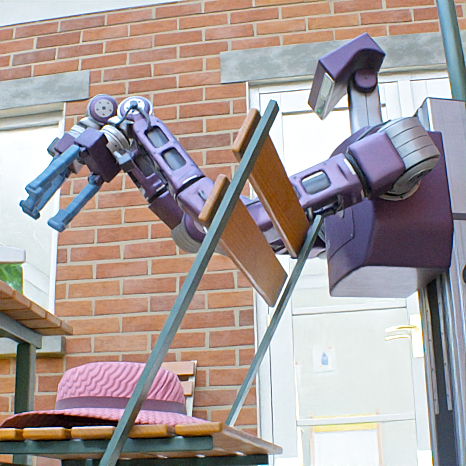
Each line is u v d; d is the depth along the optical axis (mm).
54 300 3187
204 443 859
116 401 984
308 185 1392
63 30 3629
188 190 1421
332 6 3438
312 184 1391
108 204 3290
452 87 1957
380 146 1375
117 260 3204
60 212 1491
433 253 1473
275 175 1060
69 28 3627
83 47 3578
